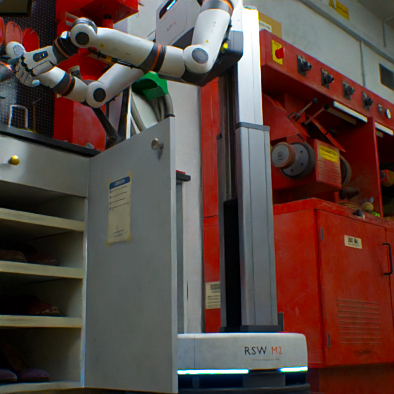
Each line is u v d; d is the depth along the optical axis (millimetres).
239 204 2047
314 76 3353
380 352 2934
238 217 2046
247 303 1961
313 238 2717
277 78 3189
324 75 3427
